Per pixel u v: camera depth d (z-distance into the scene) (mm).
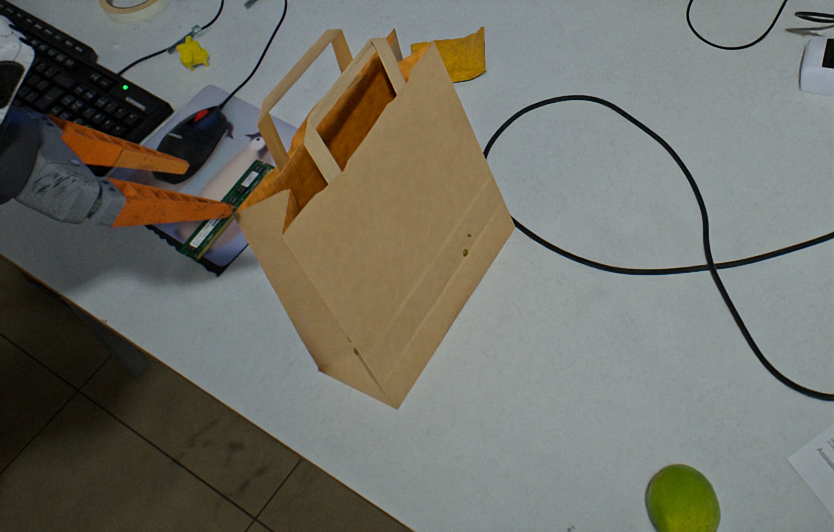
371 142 934
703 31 1343
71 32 1493
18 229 1265
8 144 687
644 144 1234
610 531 947
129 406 1957
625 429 1008
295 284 976
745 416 1002
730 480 964
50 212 704
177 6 1502
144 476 1862
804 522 932
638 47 1339
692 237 1142
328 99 878
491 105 1304
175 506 1818
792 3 1357
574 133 1258
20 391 2006
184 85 1394
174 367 1114
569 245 1154
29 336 2087
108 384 1993
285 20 1454
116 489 1852
